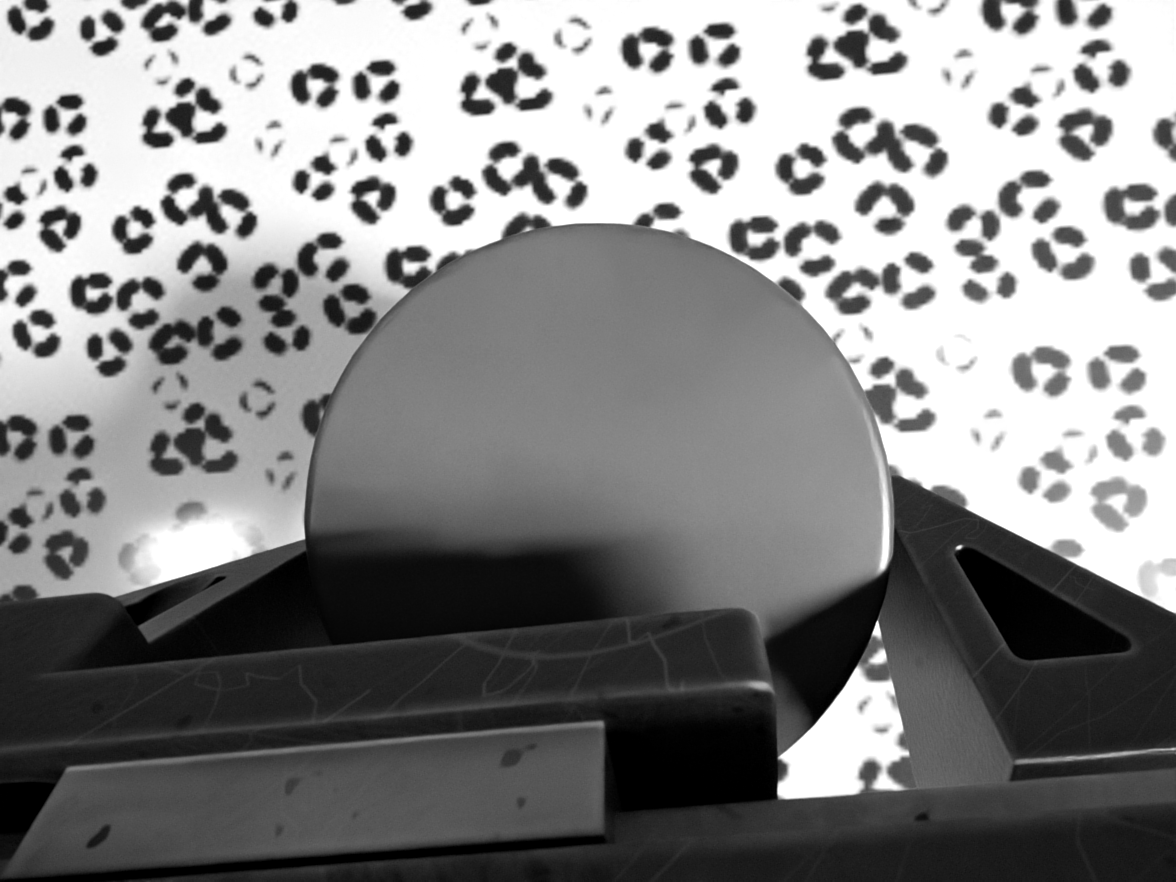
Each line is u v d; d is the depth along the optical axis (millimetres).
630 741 56
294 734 56
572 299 100
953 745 87
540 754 53
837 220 192
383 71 206
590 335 100
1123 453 183
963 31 191
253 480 204
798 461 97
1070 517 184
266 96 209
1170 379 183
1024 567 91
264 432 204
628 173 198
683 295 99
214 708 57
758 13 196
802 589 96
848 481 96
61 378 211
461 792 52
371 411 102
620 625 58
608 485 99
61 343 211
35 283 213
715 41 197
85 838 53
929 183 190
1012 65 190
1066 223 187
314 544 102
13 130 216
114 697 60
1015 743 73
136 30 213
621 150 198
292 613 102
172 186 210
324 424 103
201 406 207
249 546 203
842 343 191
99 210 212
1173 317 183
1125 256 185
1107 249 185
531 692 55
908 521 101
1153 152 185
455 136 203
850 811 53
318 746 56
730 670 54
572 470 99
